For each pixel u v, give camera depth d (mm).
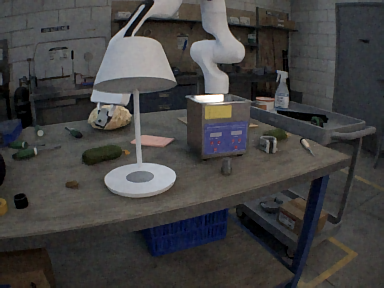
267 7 3770
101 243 1302
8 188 634
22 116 2594
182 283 1059
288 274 1072
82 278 1042
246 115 837
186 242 1267
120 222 541
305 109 1639
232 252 1256
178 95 2872
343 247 1466
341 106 3494
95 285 1011
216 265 1169
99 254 1216
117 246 1289
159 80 602
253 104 1710
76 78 2934
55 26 2628
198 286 1041
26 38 2537
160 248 1281
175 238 1233
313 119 1233
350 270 1253
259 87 4094
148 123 1308
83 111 3116
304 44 3903
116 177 697
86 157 793
